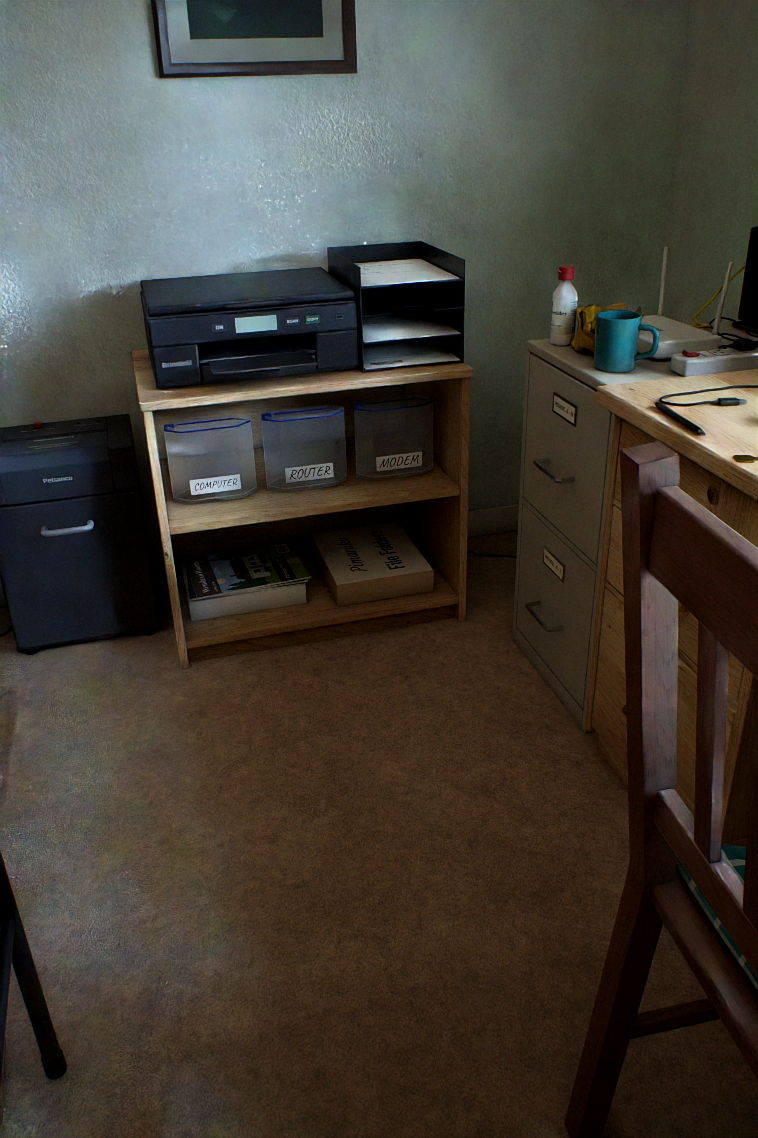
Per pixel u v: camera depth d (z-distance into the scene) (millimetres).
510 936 1424
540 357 1826
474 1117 1172
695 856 809
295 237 2196
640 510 724
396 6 2035
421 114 2151
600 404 1479
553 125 2246
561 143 2271
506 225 2324
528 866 1552
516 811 1671
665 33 2221
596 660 1699
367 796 1716
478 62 2134
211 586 2182
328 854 1588
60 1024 1304
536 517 1945
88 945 1427
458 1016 1302
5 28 1855
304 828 1645
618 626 1596
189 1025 1299
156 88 1978
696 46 2209
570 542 1801
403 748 1839
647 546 741
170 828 1653
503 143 2232
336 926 1449
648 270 2487
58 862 1584
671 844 853
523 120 2221
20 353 2140
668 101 2298
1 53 1872
